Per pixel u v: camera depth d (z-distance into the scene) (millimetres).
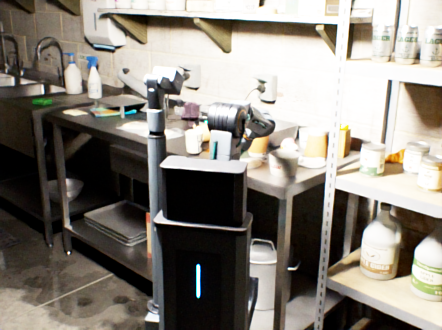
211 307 1322
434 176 1664
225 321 1330
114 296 2721
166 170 1249
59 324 2480
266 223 2733
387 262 1911
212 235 1260
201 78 2831
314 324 2049
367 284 1911
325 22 1923
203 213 1264
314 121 2378
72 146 3995
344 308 2410
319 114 2351
